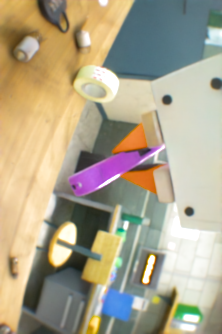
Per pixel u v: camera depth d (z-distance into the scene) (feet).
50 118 0.654
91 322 4.193
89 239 7.080
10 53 0.411
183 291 5.658
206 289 5.494
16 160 0.528
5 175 0.492
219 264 5.742
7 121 0.465
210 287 5.489
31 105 0.545
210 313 5.075
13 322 0.533
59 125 0.718
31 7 0.416
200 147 0.294
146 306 5.694
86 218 7.422
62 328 4.082
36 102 0.563
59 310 4.325
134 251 6.594
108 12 0.879
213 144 0.277
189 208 0.324
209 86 0.260
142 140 0.416
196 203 0.318
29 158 0.585
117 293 5.679
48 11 0.447
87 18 0.709
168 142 0.337
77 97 0.804
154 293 5.843
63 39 0.605
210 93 0.262
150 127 0.380
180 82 0.293
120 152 0.488
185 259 6.105
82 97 0.847
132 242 6.736
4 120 0.454
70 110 0.773
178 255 6.215
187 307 5.117
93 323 4.166
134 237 6.792
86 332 4.083
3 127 0.456
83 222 7.383
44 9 0.436
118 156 0.459
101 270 3.159
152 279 5.795
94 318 4.395
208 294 5.400
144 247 6.338
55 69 0.612
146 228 6.831
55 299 4.476
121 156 0.465
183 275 5.810
